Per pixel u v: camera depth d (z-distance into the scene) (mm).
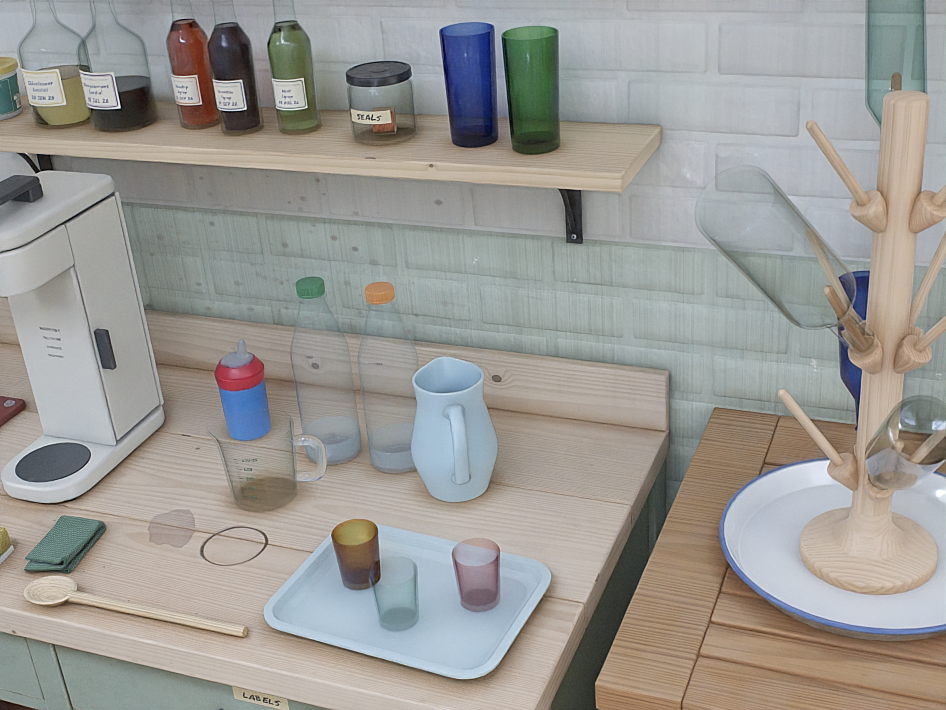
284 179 1858
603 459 1736
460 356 1857
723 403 1762
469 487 1652
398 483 1721
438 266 1829
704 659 1320
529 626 1440
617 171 1464
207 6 1775
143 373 1849
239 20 1763
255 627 1474
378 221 1835
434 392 1678
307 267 1919
